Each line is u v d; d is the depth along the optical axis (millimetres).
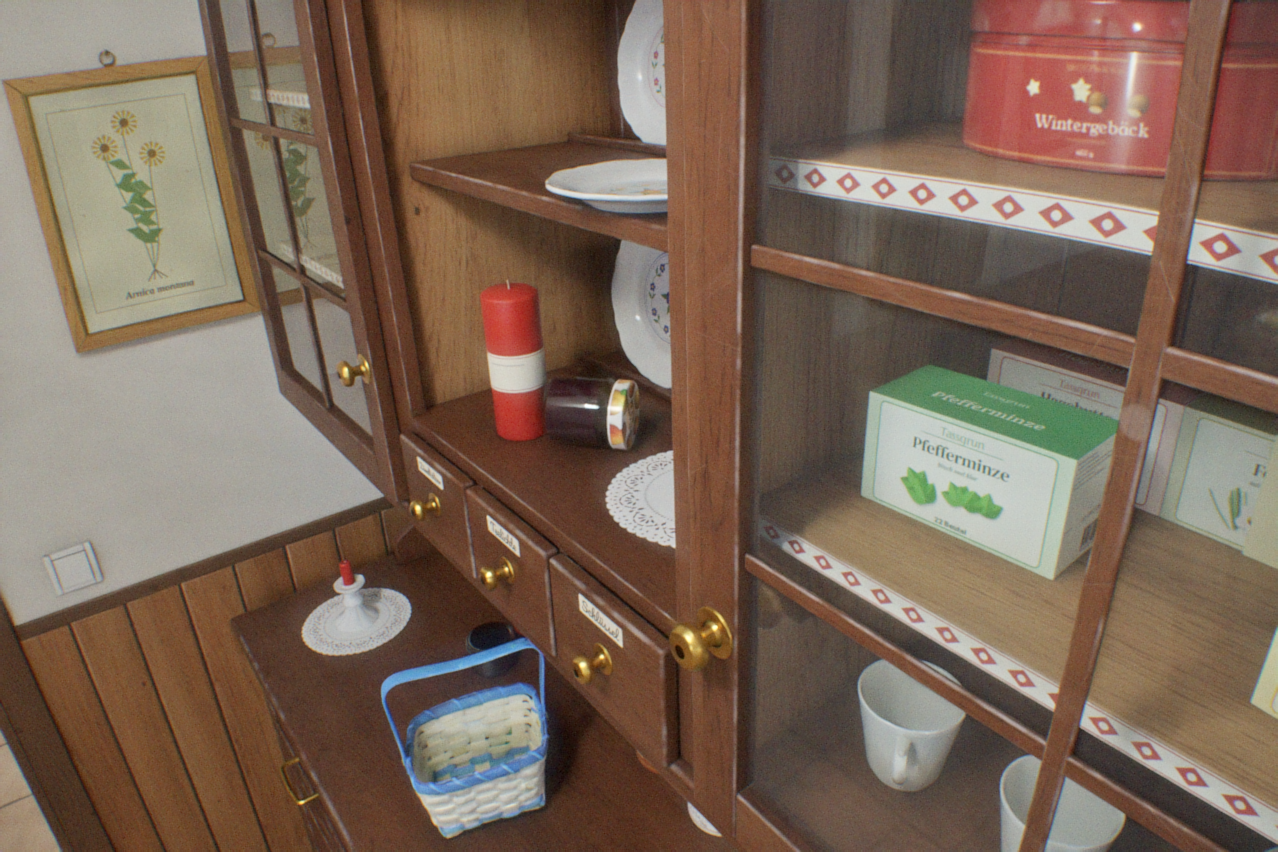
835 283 401
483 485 881
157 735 1669
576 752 1265
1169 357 291
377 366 1001
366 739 1305
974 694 410
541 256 1055
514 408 912
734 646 549
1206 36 250
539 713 1172
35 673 1487
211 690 1711
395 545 1694
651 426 952
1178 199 273
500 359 891
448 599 1609
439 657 1465
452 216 969
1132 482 314
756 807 591
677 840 1125
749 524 516
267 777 1853
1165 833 340
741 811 602
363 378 1027
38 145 1236
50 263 1305
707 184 444
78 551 1478
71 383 1391
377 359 998
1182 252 277
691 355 496
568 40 986
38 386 1361
